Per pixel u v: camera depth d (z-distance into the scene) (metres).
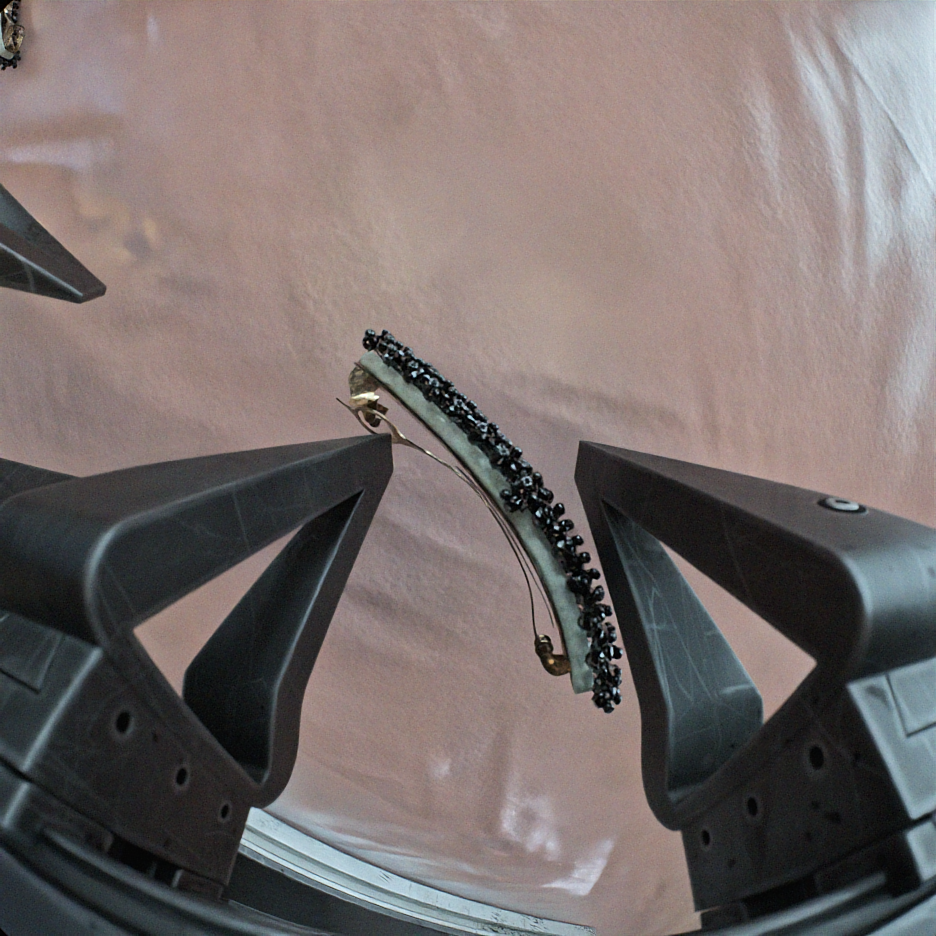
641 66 0.104
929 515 0.153
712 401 0.137
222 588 0.156
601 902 0.253
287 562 0.071
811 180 0.113
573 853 0.219
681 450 0.142
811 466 0.145
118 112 0.100
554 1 0.096
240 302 0.126
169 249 0.119
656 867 0.235
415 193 0.118
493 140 0.113
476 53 0.103
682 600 0.066
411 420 0.138
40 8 0.070
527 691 0.171
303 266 0.123
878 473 0.146
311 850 0.202
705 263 0.124
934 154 0.102
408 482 0.144
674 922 0.293
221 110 0.105
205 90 0.102
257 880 0.161
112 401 0.133
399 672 0.167
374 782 0.190
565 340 0.132
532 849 0.215
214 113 0.105
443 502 0.146
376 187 0.117
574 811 0.201
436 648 0.164
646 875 0.239
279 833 0.197
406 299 0.127
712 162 0.114
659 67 0.103
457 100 0.109
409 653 0.164
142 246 0.118
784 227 0.119
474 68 0.105
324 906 0.169
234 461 0.055
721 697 0.053
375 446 0.089
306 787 0.194
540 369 0.134
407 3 0.096
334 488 0.071
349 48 0.101
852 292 0.125
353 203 0.118
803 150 0.109
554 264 0.125
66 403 0.133
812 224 0.118
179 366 0.131
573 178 0.117
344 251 0.123
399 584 0.155
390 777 0.189
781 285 0.125
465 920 0.226
